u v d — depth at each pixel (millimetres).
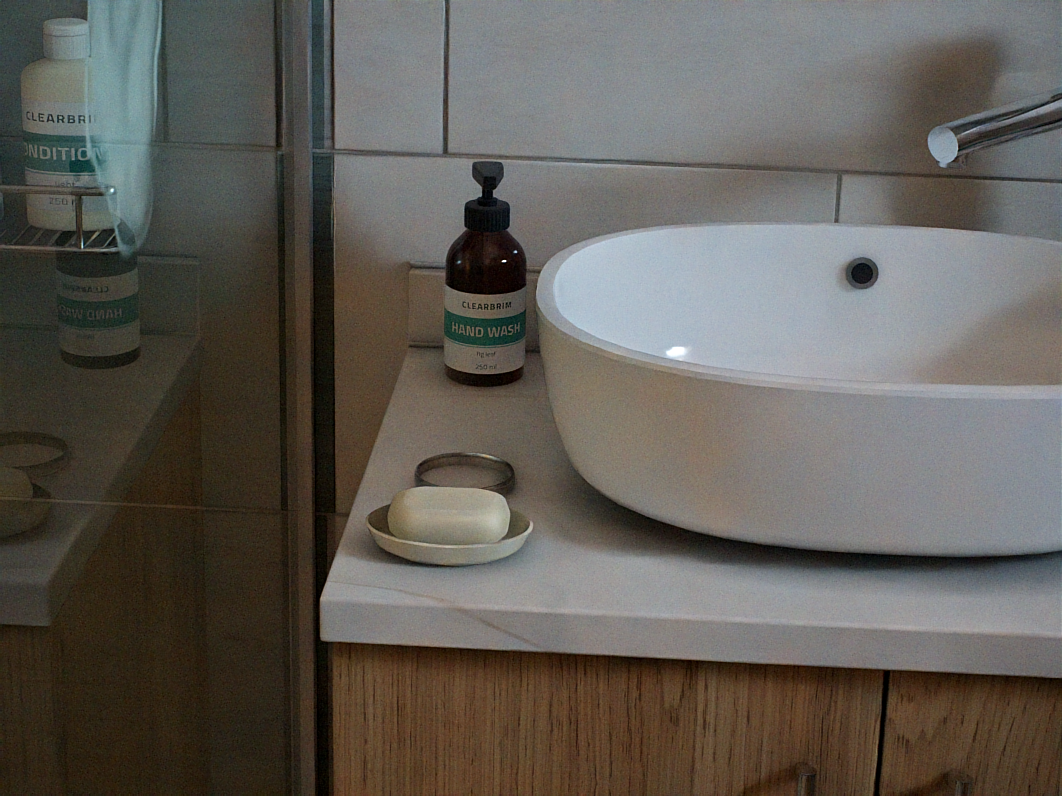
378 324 1853
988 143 1568
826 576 1453
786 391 1387
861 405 1384
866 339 1712
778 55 1759
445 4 1764
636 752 1446
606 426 1455
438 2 1761
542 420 1694
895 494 1409
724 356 1708
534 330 1830
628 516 1534
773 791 1449
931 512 1415
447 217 1819
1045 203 1785
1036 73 1751
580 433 1482
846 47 1753
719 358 1707
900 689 1419
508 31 1766
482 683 1436
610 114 1783
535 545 1487
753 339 1711
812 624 1392
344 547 1476
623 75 1772
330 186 1817
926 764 1436
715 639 1399
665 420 1422
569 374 1468
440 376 1776
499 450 1637
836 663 1400
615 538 1500
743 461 1414
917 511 1415
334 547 1925
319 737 1986
